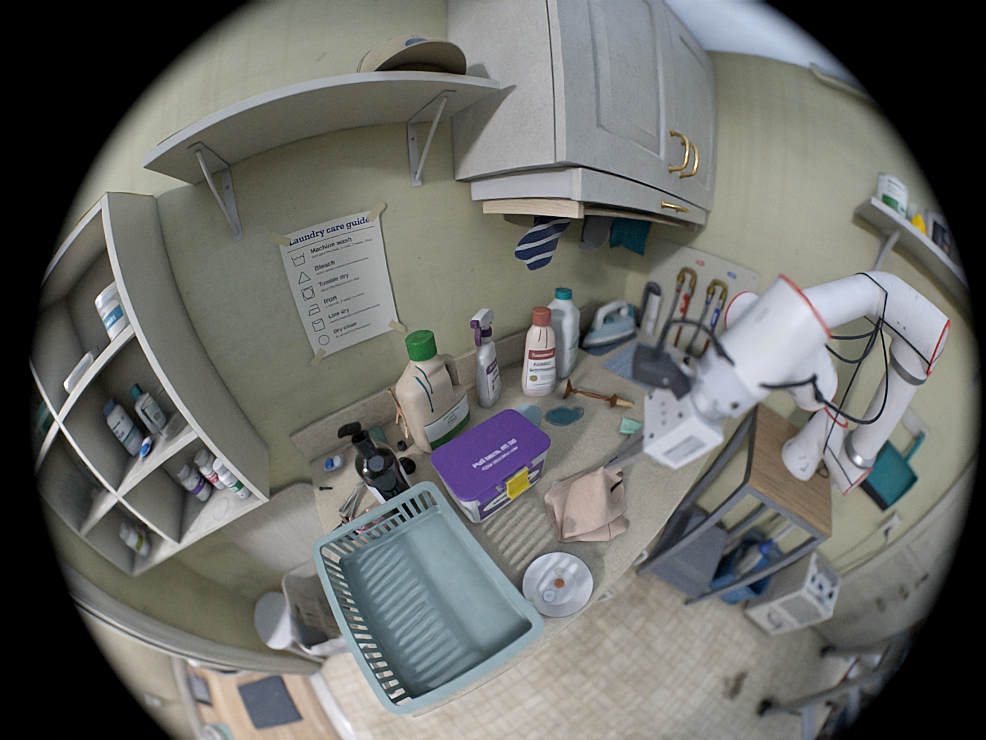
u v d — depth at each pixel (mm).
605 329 914
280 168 242
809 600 402
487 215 558
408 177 404
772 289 150
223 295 294
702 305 817
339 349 520
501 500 468
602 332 914
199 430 243
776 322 147
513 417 516
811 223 328
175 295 203
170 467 295
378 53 122
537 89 208
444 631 323
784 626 495
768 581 739
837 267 314
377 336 567
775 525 772
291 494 565
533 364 681
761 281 586
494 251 629
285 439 524
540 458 471
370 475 379
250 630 470
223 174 168
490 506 452
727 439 938
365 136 298
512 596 297
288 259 353
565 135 238
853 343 347
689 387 247
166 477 280
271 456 513
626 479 535
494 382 693
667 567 968
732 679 491
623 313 968
